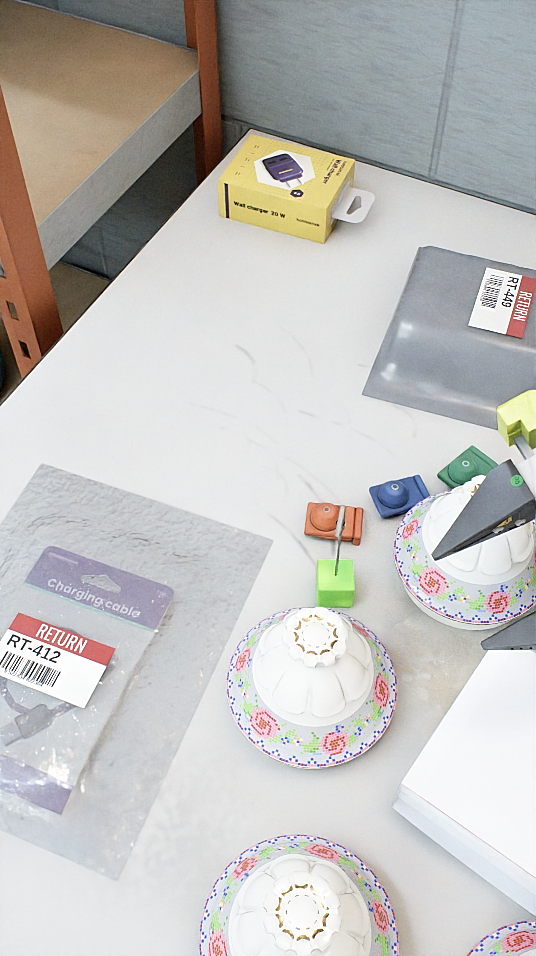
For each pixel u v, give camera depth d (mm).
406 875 556
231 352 810
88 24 980
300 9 877
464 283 795
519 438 507
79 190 819
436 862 561
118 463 739
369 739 579
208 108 969
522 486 475
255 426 761
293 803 582
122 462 740
